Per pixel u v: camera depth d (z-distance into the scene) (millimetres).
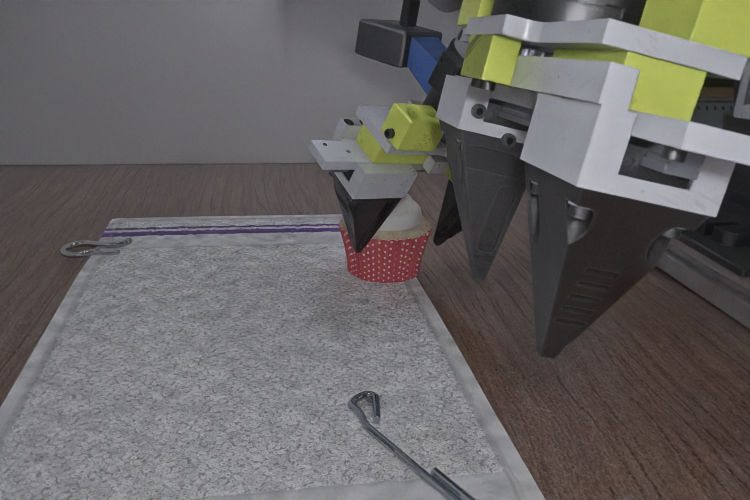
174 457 312
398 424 342
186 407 349
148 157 833
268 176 801
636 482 313
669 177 177
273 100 835
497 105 285
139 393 360
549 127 195
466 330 449
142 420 338
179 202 693
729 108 2271
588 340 442
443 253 582
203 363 391
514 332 449
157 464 307
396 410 353
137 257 539
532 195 213
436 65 417
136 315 444
